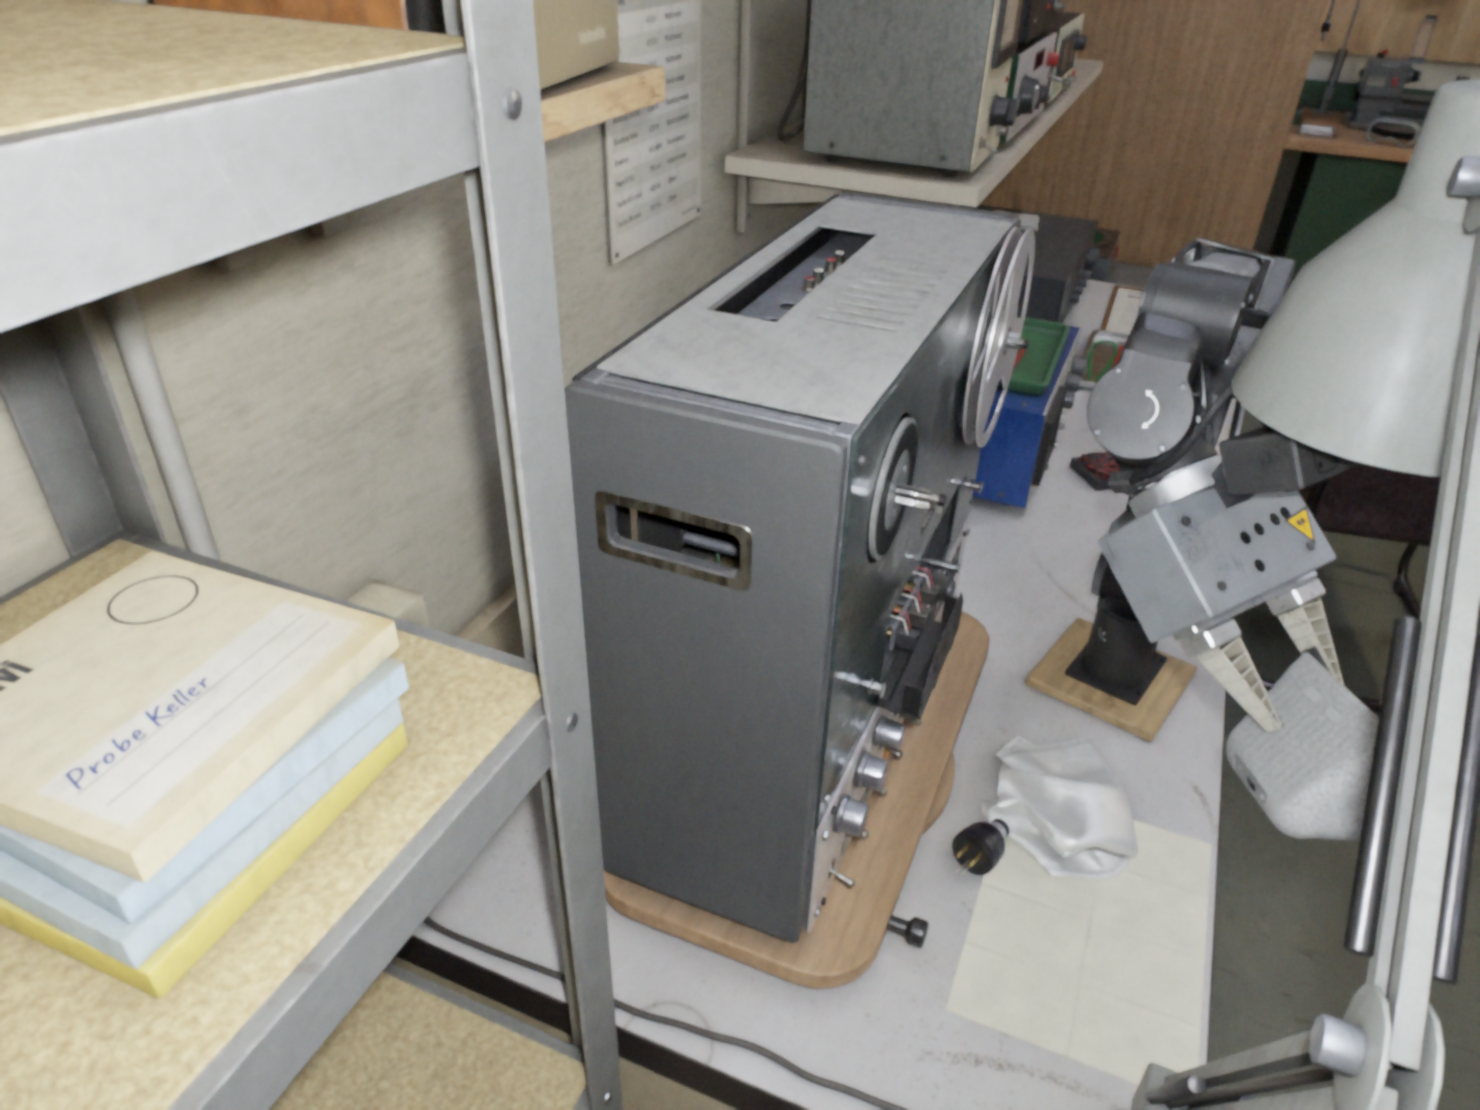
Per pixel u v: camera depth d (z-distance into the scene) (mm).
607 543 602
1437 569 379
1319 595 641
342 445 750
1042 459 1299
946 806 920
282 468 701
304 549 740
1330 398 495
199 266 602
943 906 830
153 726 374
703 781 681
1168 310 625
